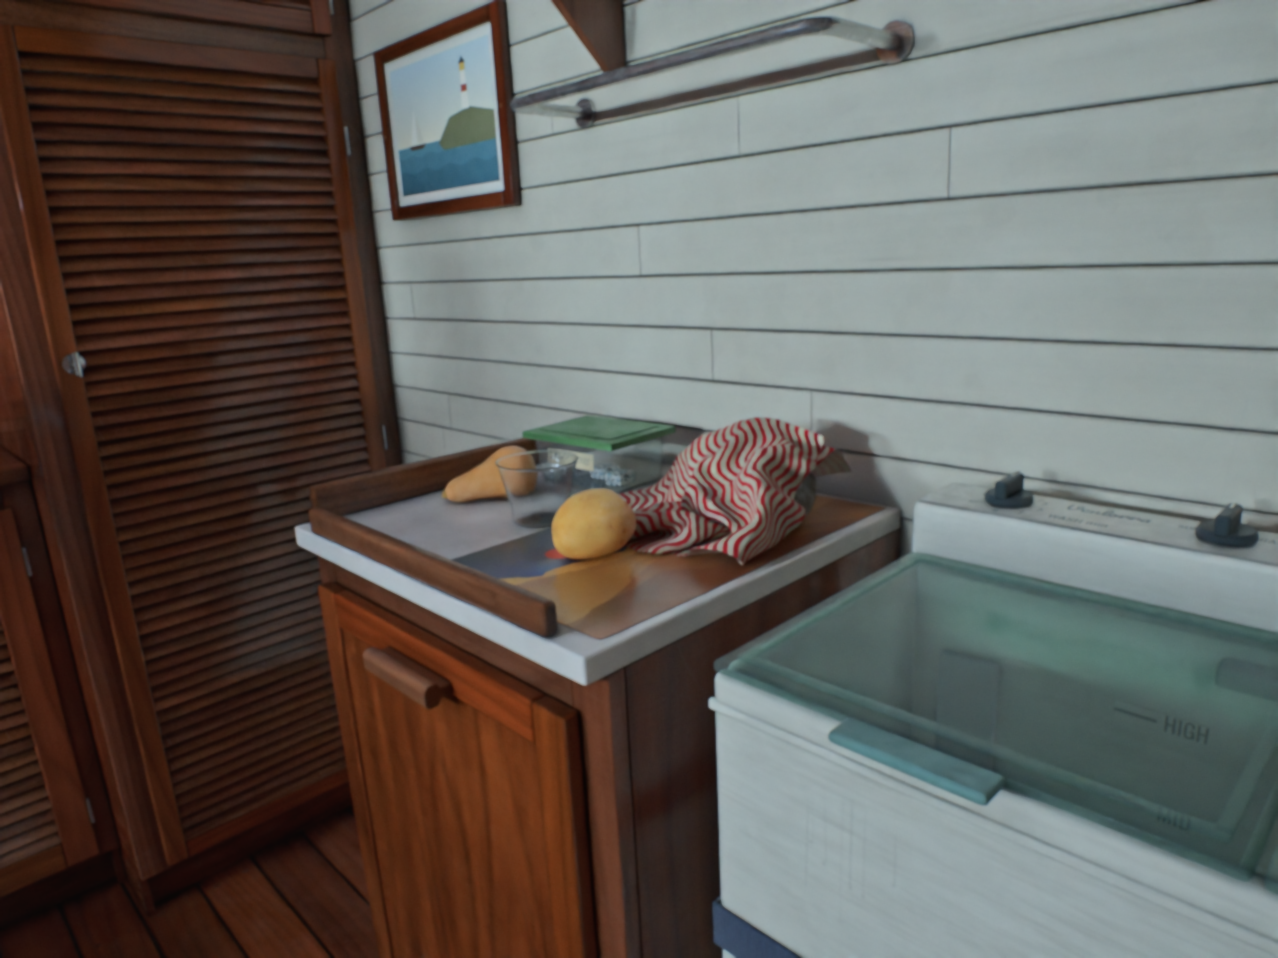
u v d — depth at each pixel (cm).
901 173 88.3
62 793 154.3
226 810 163.2
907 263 90.1
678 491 99.1
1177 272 72.4
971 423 88.7
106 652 145.2
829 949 60.3
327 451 166.4
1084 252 77.4
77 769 155.6
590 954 75.3
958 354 88.1
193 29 140.5
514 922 83.7
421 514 103.6
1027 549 74.2
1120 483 79.4
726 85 101.5
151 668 149.2
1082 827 44.9
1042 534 72.9
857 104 90.2
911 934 54.6
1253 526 72.4
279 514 161.4
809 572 84.8
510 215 136.5
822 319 99.0
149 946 151.3
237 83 144.9
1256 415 70.5
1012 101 79.0
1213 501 74.2
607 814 70.5
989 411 87.1
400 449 180.3
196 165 143.1
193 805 158.1
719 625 75.6
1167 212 72.0
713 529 86.7
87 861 165.4
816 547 85.4
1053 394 82.1
